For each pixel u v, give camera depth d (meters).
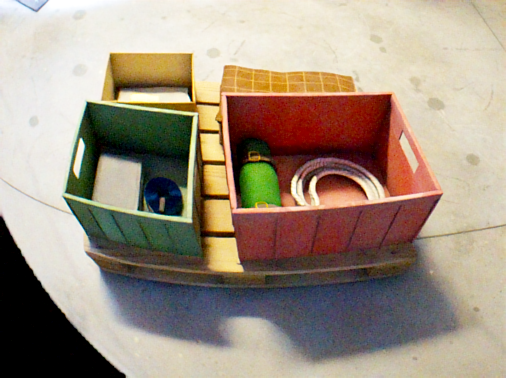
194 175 0.687
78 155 0.813
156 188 0.736
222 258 0.694
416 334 0.772
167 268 0.615
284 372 0.587
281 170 0.942
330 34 1.714
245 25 1.587
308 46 1.603
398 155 0.944
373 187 0.959
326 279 0.831
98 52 1.162
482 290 0.922
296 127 0.941
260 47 1.506
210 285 0.708
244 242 0.664
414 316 0.817
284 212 0.634
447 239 1.048
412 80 1.618
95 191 0.622
